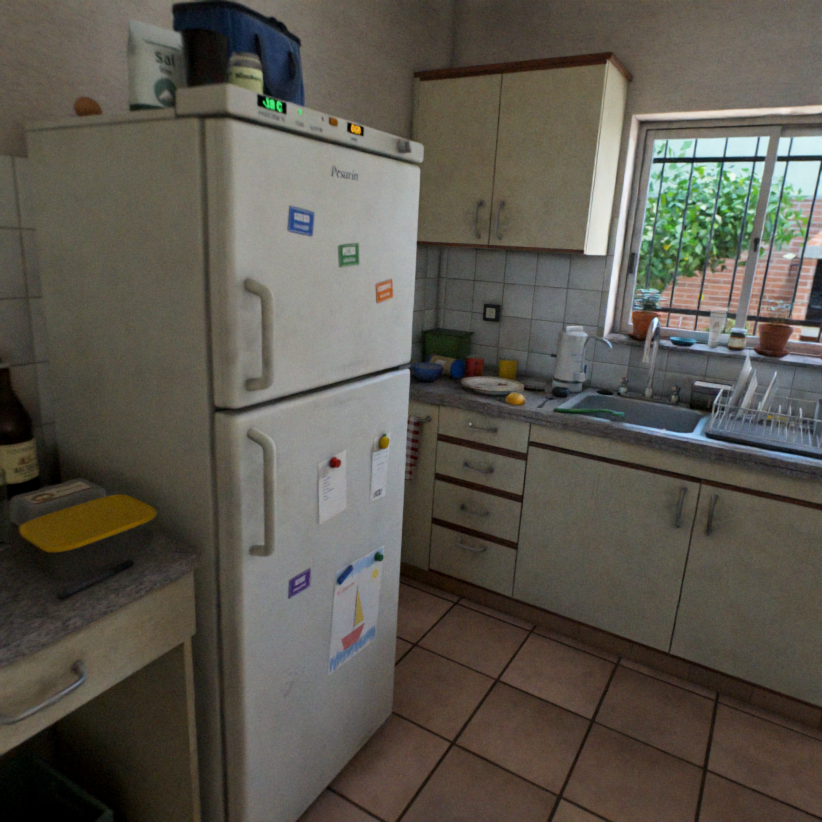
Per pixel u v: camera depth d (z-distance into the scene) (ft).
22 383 4.562
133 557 3.604
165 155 3.423
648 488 6.808
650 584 7.009
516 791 5.602
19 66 4.177
